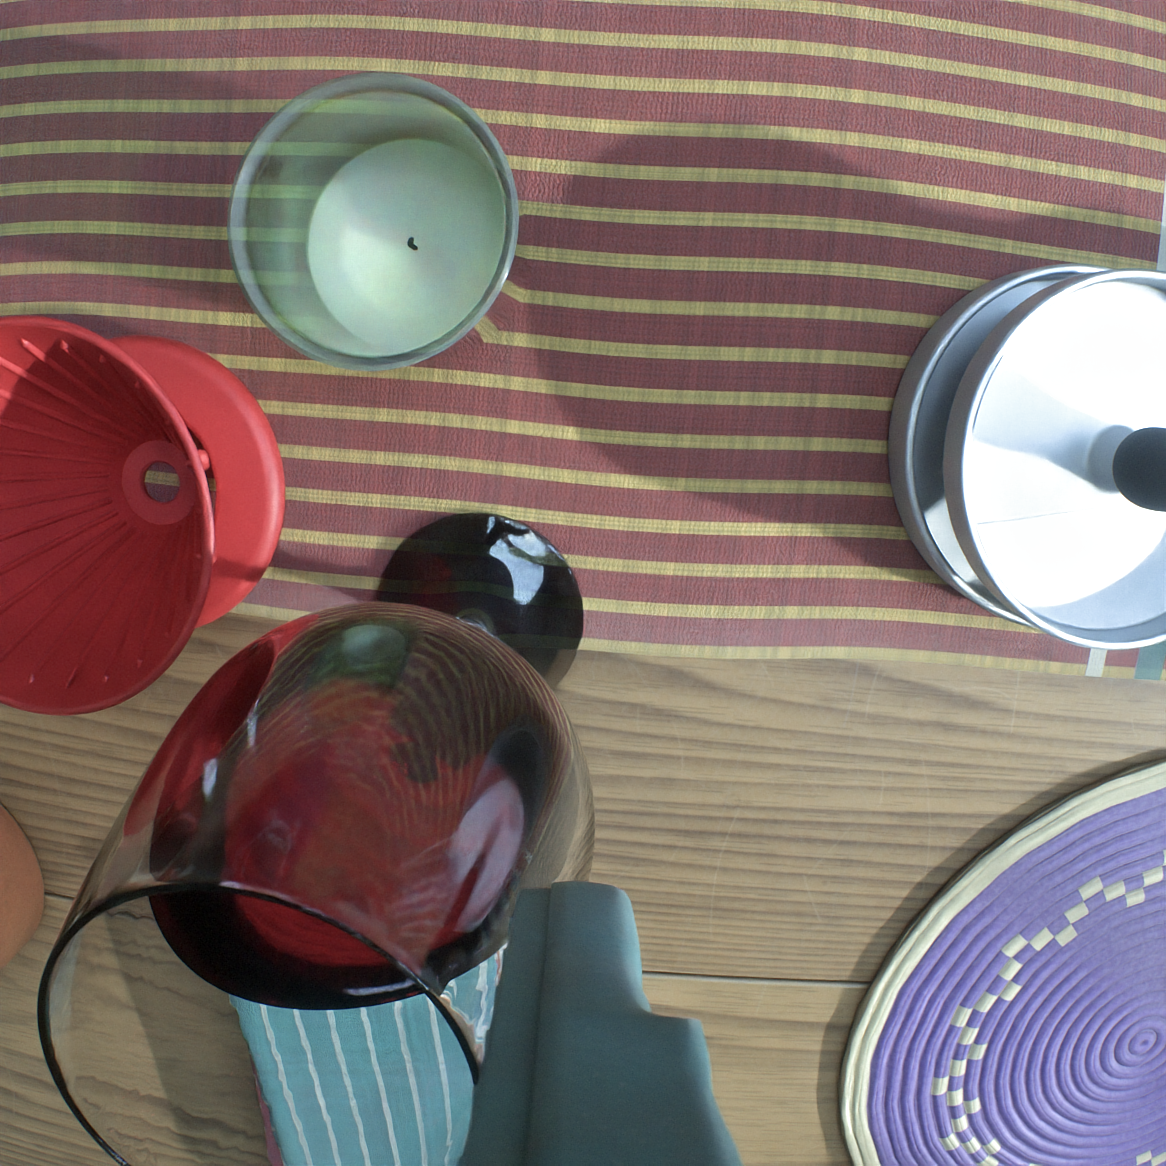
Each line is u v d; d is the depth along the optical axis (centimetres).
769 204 30.4
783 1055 38.2
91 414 29.5
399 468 33.0
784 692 34.4
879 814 35.4
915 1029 37.1
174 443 31.0
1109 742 34.3
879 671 34.1
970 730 34.4
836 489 32.4
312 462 33.1
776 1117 39.1
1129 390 26.4
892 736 34.6
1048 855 34.9
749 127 29.8
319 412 32.7
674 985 37.6
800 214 30.4
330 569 34.0
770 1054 38.2
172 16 29.6
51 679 26.9
